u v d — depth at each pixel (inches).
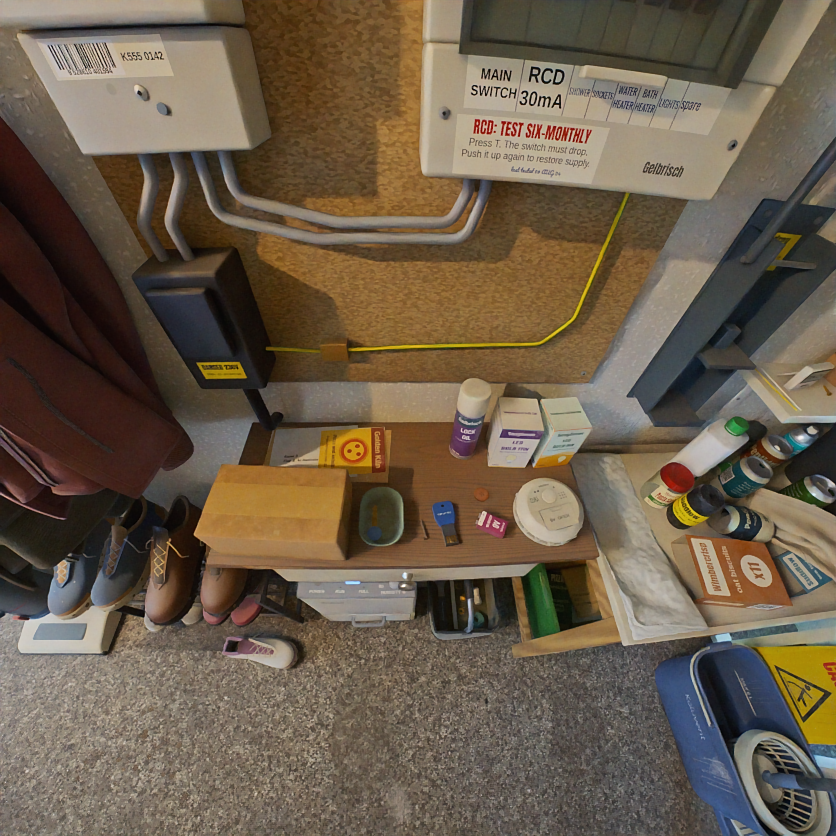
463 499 22.40
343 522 18.40
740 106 8.64
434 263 15.77
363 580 23.02
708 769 32.09
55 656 39.73
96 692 37.79
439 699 40.07
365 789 34.16
